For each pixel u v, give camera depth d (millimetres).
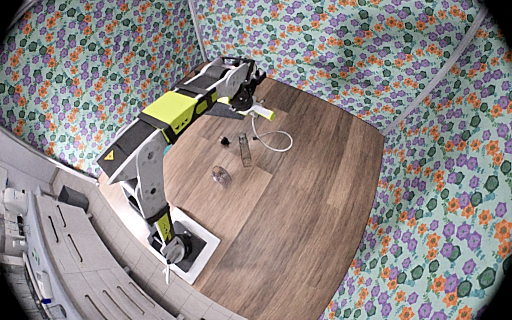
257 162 610
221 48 777
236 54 773
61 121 317
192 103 215
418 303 111
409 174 369
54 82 230
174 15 529
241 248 480
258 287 419
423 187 283
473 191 113
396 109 518
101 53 355
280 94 762
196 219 521
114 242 1121
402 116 505
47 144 279
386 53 373
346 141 643
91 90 397
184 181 582
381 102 548
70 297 258
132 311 546
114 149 160
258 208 537
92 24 247
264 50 671
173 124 195
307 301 386
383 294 214
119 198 546
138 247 1128
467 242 86
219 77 272
